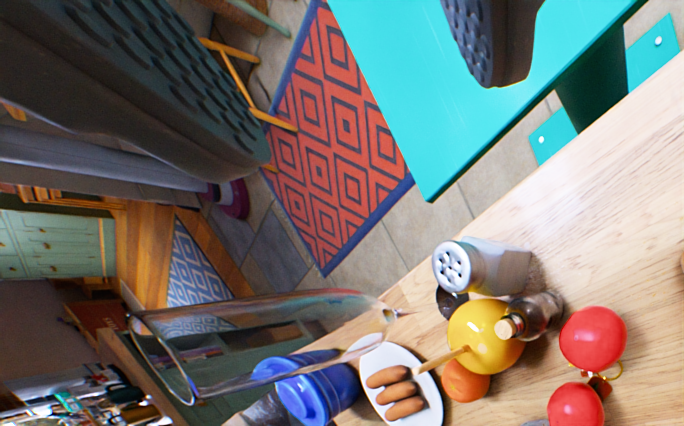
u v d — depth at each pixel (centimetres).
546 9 19.1
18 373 333.6
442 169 26.7
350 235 156.9
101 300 376.3
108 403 129.1
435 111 24.9
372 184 137.1
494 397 34.2
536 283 26.0
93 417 332.3
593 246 22.7
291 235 180.0
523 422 33.7
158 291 322.3
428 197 28.5
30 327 348.6
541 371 29.7
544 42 19.8
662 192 19.4
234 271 229.4
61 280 357.8
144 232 274.6
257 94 146.3
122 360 121.7
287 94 137.5
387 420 40.7
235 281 235.4
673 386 24.4
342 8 24.8
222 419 143.5
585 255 23.2
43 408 284.0
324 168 145.9
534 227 24.1
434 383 35.7
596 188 21.0
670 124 17.9
